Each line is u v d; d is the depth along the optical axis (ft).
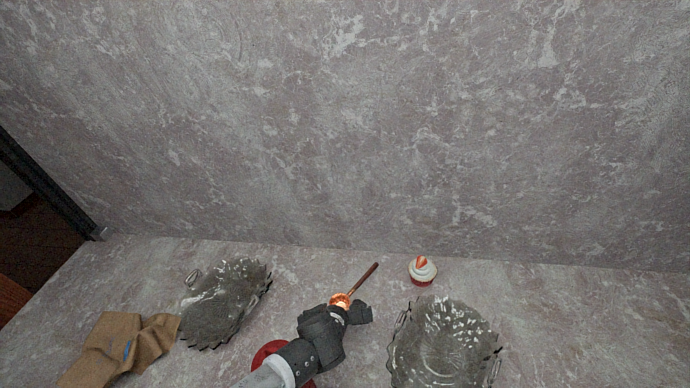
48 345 2.541
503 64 1.596
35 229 7.542
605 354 2.051
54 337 2.587
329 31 1.629
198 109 2.107
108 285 2.913
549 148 1.869
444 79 1.697
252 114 2.061
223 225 2.974
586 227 2.237
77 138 2.498
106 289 2.883
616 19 1.391
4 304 3.292
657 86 1.545
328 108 1.936
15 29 1.929
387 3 1.498
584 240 2.325
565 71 1.569
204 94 2.018
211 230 3.066
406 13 1.513
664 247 2.241
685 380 1.903
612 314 2.227
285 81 1.862
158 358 2.363
